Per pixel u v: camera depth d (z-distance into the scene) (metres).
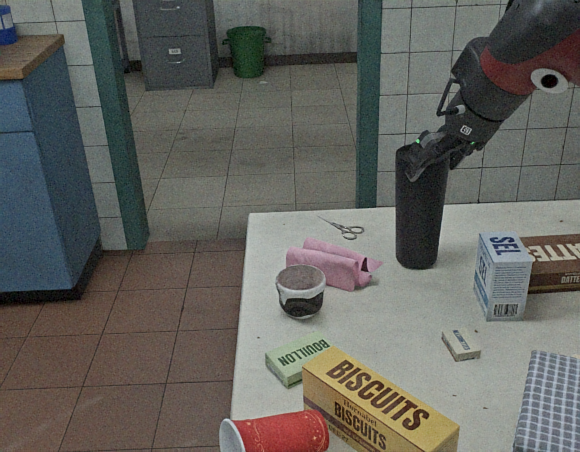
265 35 4.834
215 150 3.545
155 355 2.094
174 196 3.078
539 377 0.776
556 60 0.777
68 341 2.170
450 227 1.230
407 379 0.880
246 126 3.845
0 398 1.948
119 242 2.654
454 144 0.948
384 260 1.138
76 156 2.361
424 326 0.977
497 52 0.807
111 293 2.403
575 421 0.723
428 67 2.333
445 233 1.211
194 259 2.588
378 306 1.024
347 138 3.632
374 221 1.260
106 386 1.977
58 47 2.191
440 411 0.828
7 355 2.118
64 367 2.058
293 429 0.735
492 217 1.258
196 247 2.667
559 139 2.477
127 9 4.724
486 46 0.840
